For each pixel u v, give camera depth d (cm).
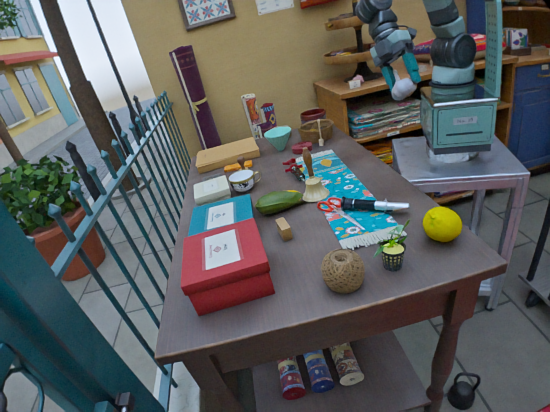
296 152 126.5
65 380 44.2
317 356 107.4
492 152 108.9
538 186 190.4
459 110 95.9
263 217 92.0
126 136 100.3
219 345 58.1
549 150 186.1
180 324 64.2
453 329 71.1
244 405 123.8
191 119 197.0
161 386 80.1
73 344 45.3
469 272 56.6
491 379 105.3
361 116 162.5
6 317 37.1
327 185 98.4
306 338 67.3
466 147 102.4
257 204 90.0
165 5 162.8
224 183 104.2
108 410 48.3
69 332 45.2
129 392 52.8
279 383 109.2
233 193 110.8
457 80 98.2
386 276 61.5
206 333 60.6
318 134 129.3
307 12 171.9
